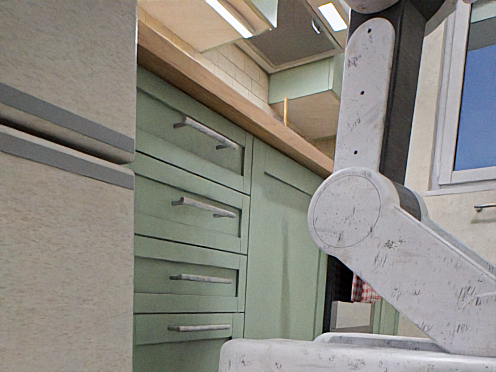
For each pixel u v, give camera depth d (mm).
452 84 2533
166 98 922
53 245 641
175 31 1772
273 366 806
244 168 1181
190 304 1062
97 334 723
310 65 2254
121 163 752
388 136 842
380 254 820
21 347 618
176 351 1053
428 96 2559
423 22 864
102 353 736
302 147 1341
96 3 653
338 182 862
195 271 1077
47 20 596
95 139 678
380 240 818
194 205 962
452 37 2530
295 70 2299
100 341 730
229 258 1172
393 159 870
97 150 694
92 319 712
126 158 736
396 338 1048
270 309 1402
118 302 752
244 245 1223
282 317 1475
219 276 1160
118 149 716
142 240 913
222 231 1148
